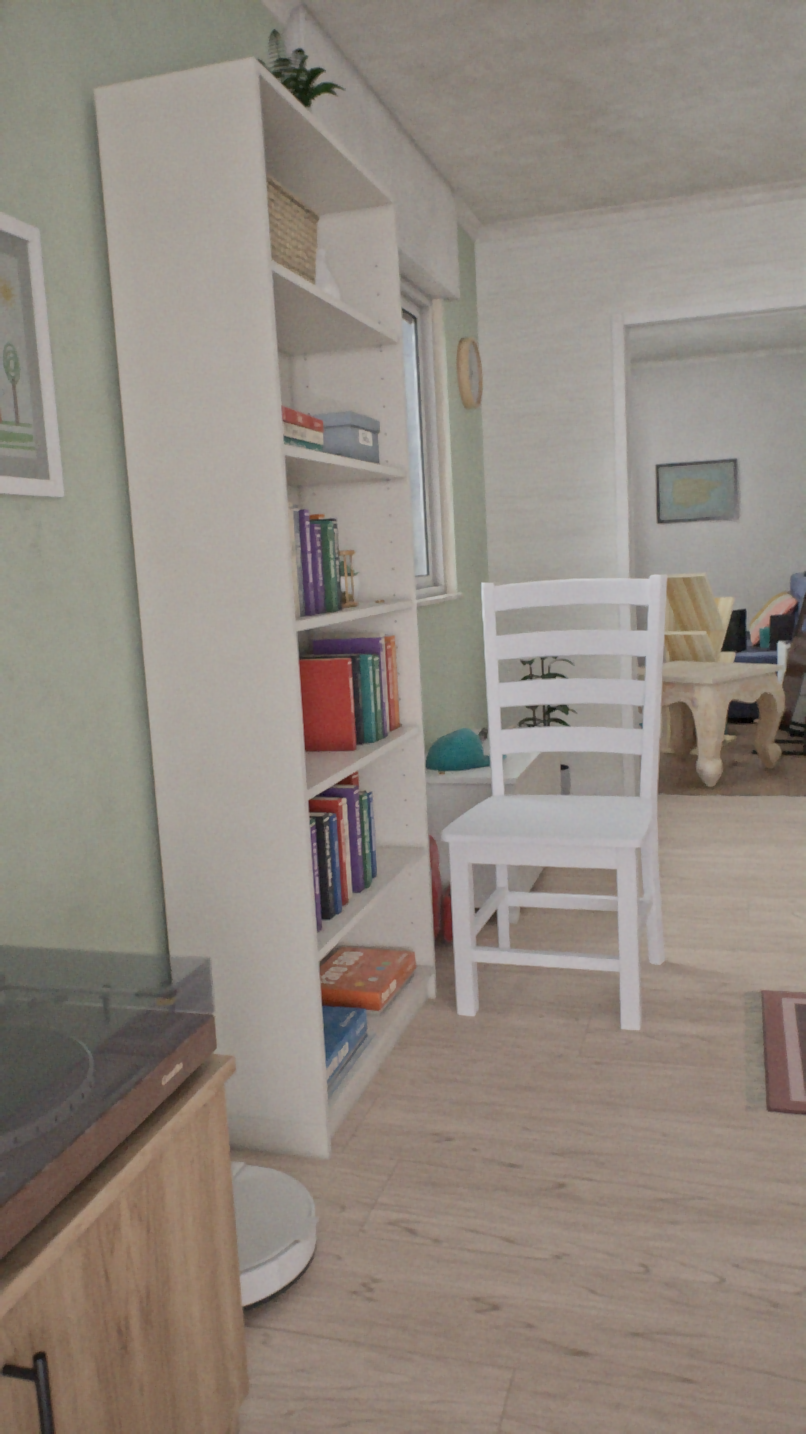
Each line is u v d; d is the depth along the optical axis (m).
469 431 4.672
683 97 3.487
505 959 2.688
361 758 2.341
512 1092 2.335
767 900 3.482
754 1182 1.961
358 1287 1.736
